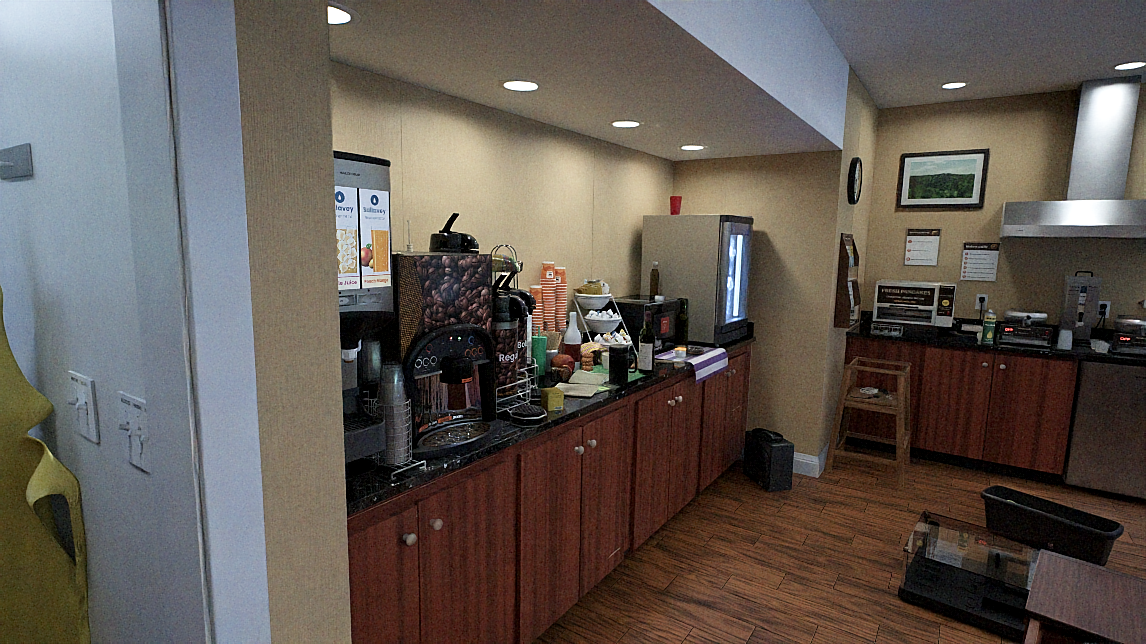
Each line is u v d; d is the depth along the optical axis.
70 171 0.986
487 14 1.519
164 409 0.688
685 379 3.037
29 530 1.185
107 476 1.040
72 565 1.164
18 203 1.170
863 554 2.881
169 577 0.733
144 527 0.963
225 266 0.656
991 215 4.265
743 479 3.770
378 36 1.701
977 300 4.361
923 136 4.451
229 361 0.669
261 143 0.689
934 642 2.249
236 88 0.648
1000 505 3.072
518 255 2.838
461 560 1.729
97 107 0.892
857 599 2.513
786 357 3.868
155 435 0.712
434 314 1.721
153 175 0.639
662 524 2.955
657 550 2.881
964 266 4.387
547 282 2.902
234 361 0.674
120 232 0.892
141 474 0.947
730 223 3.451
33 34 1.019
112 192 0.894
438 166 2.367
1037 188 4.102
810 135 3.107
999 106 4.174
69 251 1.030
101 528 1.088
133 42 0.633
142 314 0.696
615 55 1.833
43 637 1.222
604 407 2.392
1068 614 1.256
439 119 2.348
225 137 0.643
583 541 2.313
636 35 1.652
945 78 3.741
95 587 1.146
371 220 1.326
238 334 0.674
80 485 1.133
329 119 0.758
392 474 1.502
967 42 3.079
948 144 4.368
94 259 0.966
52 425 1.196
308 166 0.740
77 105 0.937
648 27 1.589
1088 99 3.728
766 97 2.321
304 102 0.728
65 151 0.990
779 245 3.819
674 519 3.207
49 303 1.124
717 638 2.248
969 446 3.940
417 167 2.279
